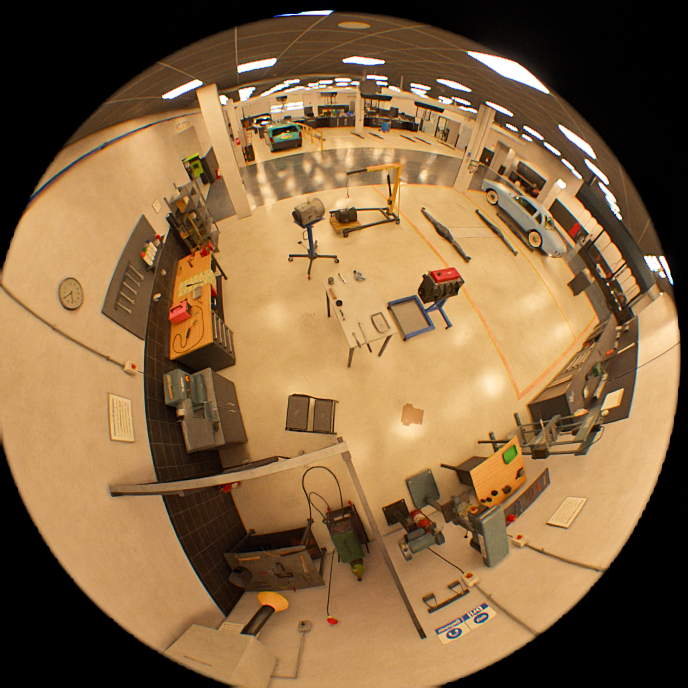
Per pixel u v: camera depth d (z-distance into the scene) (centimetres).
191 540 124.0
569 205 457.7
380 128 970.5
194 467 197.8
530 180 627.4
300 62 96.6
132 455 113.4
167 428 179.2
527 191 681.5
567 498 83.6
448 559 123.2
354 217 398.6
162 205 227.0
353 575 151.9
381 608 87.3
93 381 93.0
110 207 101.6
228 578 127.5
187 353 231.7
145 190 166.8
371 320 243.5
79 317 82.2
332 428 273.8
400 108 1008.6
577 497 72.1
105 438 89.6
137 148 106.3
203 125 401.3
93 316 100.5
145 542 73.2
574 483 91.7
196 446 197.8
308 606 105.6
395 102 982.7
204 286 263.0
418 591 95.4
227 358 287.4
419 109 864.0
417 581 110.1
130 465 105.8
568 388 193.1
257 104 1039.5
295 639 56.3
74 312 75.8
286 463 87.7
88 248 83.8
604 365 202.2
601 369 184.8
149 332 190.9
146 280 191.0
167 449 165.1
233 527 204.4
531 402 274.3
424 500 236.4
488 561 82.9
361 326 239.4
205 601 75.1
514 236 463.5
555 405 212.8
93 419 82.9
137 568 46.6
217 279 357.2
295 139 635.6
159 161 183.8
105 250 110.6
